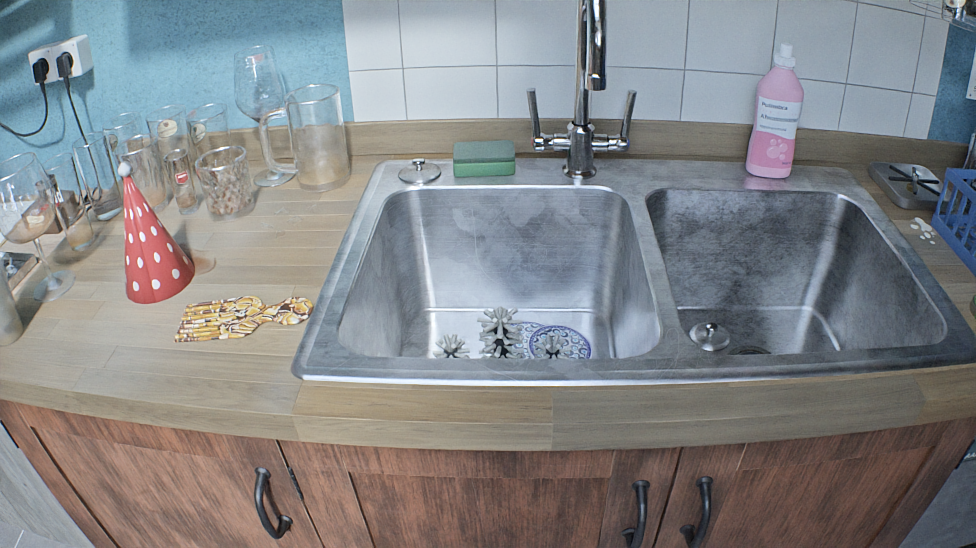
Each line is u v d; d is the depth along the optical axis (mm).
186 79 1011
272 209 935
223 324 703
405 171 1003
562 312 1077
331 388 628
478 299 1076
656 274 778
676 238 1008
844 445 647
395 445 614
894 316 808
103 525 839
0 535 1277
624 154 1067
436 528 749
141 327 703
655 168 1018
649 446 608
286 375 642
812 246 1008
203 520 783
